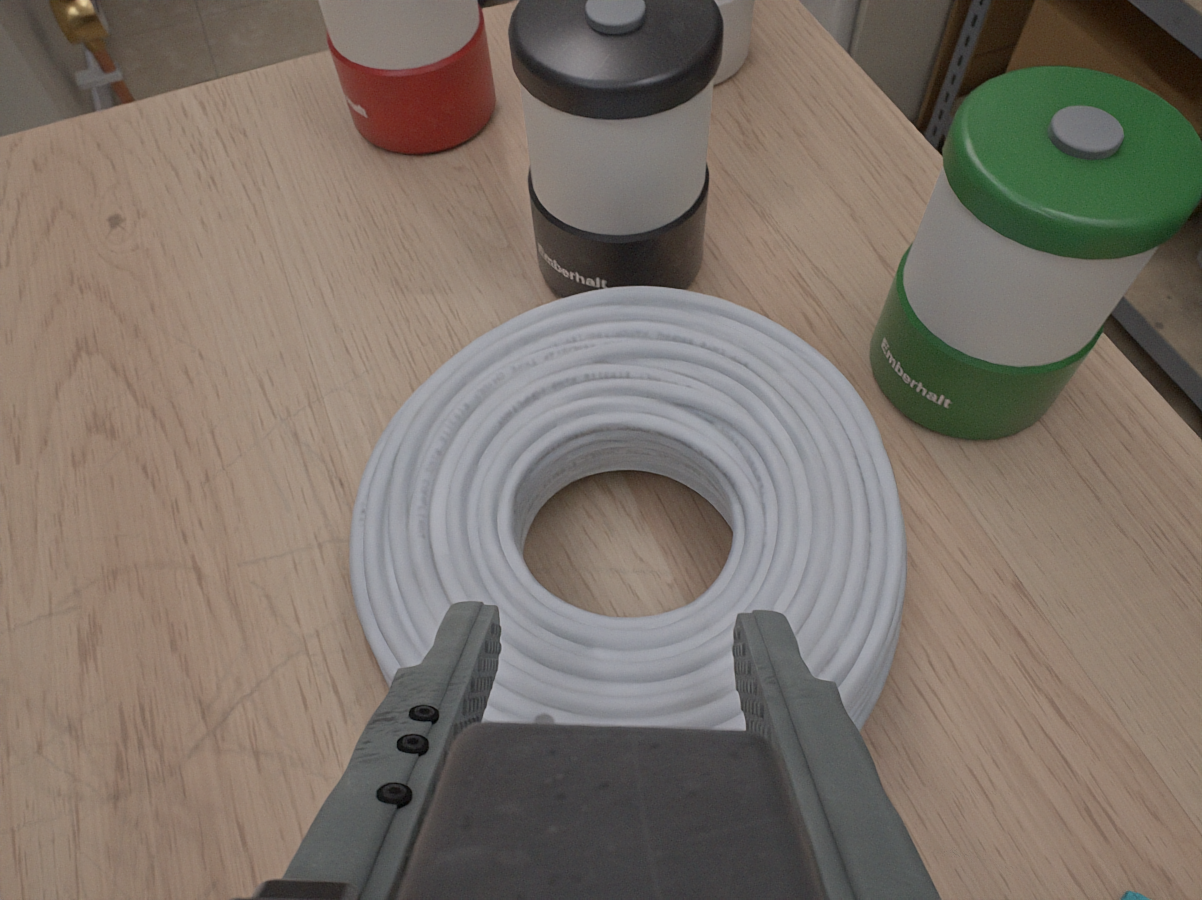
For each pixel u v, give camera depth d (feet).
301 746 0.911
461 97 1.316
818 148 1.367
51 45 5.167
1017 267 0.843
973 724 0.908
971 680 0.932
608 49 0.913
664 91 0.901
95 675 0.955
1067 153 0.815
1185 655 0.941
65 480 1.084
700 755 0.265
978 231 0.848
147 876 0.851
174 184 1.356
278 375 1.161
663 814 0.236
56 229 1.311
